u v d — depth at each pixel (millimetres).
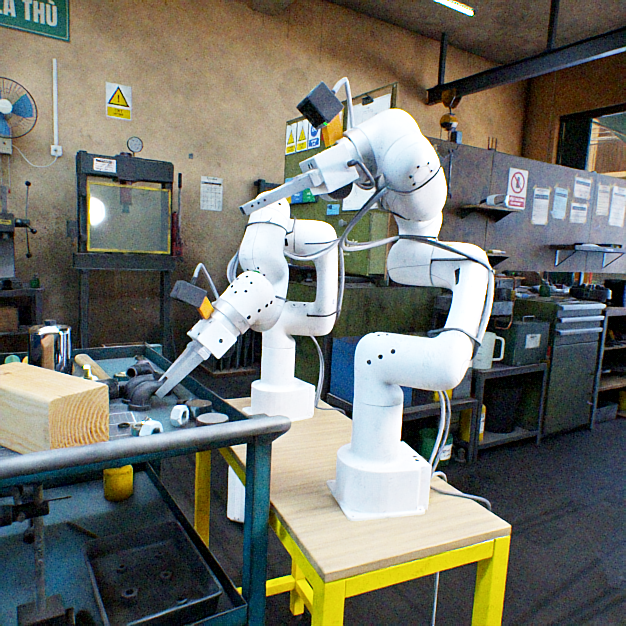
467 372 2683
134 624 729
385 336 799
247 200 4781
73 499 1142
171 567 919
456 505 842
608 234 3943
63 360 875
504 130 6543
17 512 686
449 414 924
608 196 3868
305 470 946
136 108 4150
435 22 5276
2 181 3730
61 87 3847
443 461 2648
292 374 1227
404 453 859
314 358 2770
